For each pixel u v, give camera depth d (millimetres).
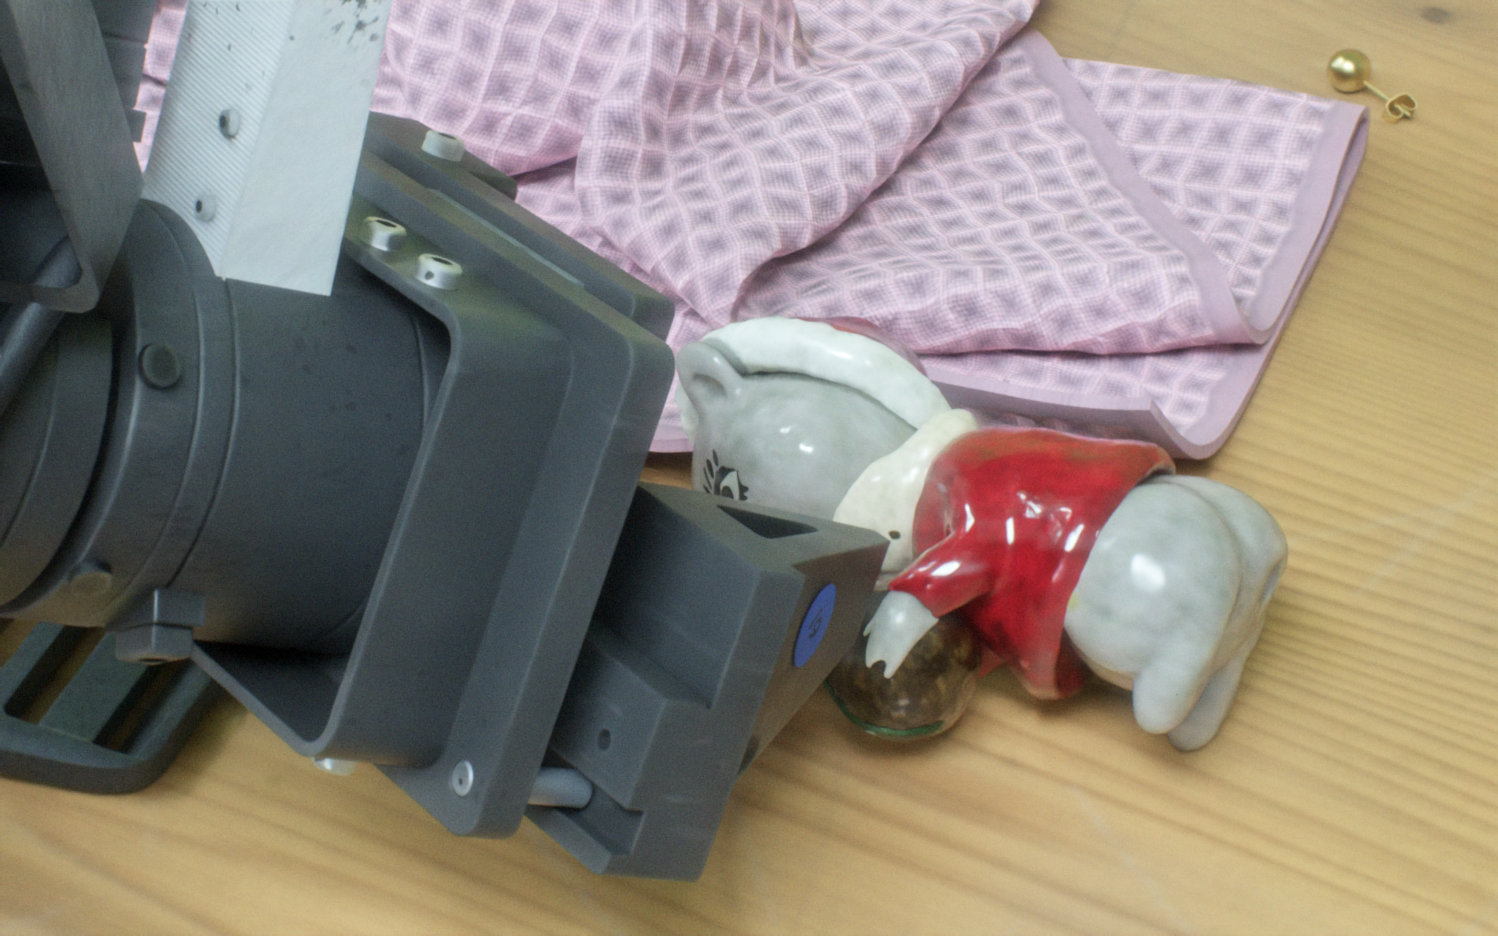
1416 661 659
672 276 719
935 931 617
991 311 708
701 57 741
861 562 595
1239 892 621
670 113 738
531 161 755
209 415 542
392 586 548
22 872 634
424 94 750
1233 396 706
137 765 642
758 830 635
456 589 554
